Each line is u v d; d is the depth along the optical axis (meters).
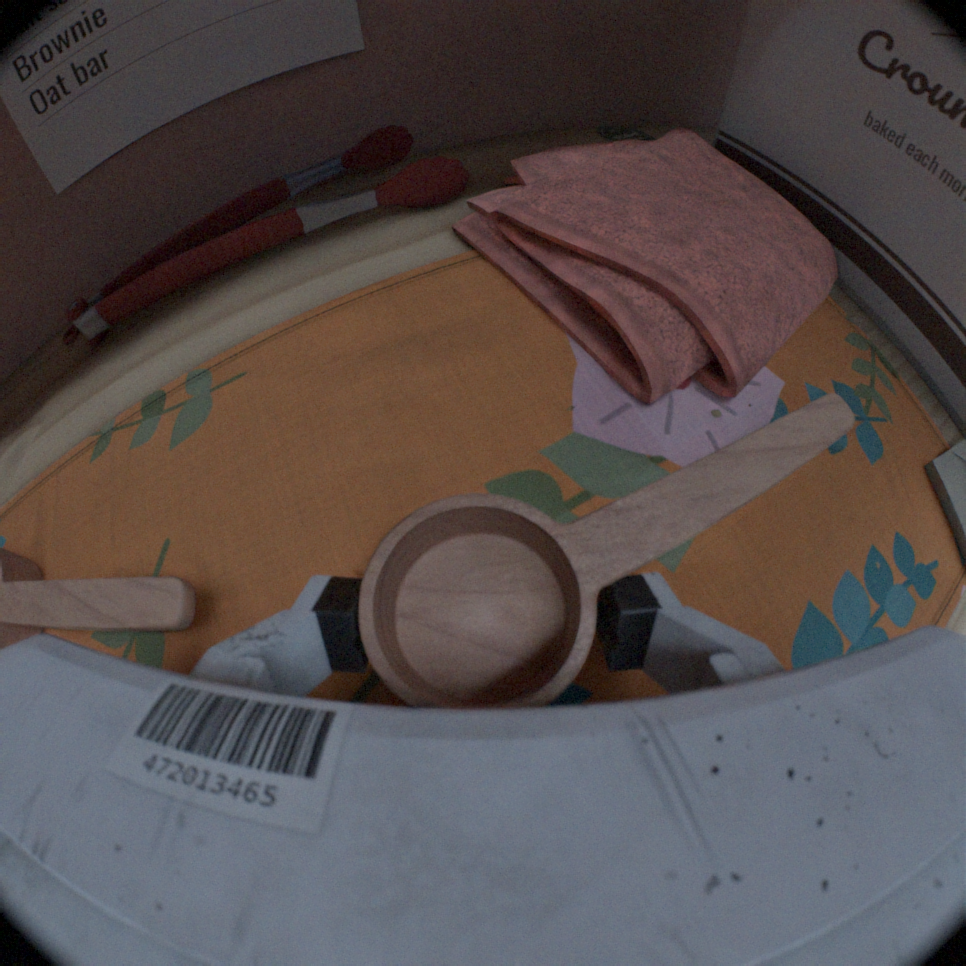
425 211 0.194
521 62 0.199
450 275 0.165
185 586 0.087
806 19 0.079
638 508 0.092
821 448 0.097
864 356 0.146
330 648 0.084
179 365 0.155
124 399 0.149
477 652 0.098
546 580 0.105
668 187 0.147
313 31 0.131
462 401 0.136
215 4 0.088
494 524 0.104
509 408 0.134
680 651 0.076
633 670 0.099
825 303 0.162
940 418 0.133
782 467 0.095
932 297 0.118
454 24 0.160
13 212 0.107
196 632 0.105
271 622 0.075
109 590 0.085
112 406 0.148
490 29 0.170
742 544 0.112
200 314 0.169
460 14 0.154
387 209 0.197
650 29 0.186
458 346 0.147
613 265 0.129
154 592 0.085
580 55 0.202
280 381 0.144
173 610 0.083
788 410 0.133
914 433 0.128
